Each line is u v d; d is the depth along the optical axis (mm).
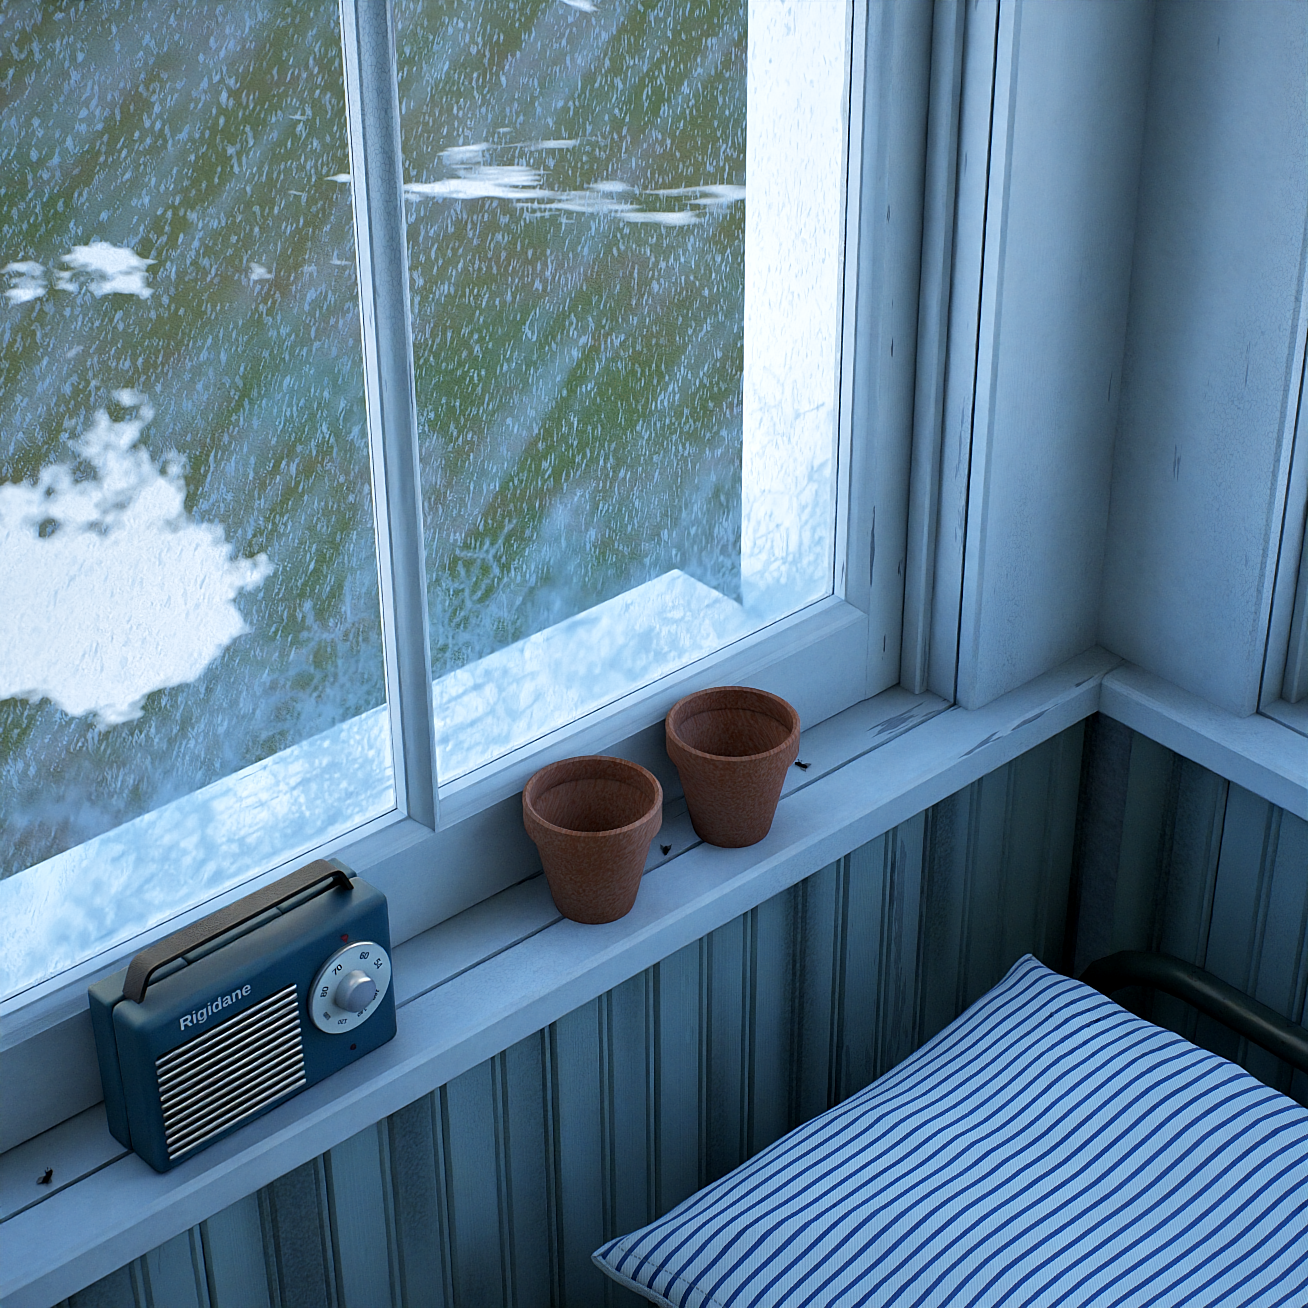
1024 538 1695
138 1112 1354
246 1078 1381
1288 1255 1421
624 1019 1617
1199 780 1783
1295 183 1539
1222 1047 1861
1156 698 1746
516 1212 1621
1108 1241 1426
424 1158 1539
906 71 1525
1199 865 1812
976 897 1838
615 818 1566
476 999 1490
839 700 1725
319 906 1398
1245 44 1529
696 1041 1678
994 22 1500
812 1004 1752
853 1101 1566
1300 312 1575
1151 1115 1509
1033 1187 1464
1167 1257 1417
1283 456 1627
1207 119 1570
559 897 1542
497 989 1497
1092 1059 1561
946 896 1811
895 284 1595
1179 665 1751
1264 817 1750
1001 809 1815
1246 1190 1463
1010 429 1637
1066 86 1540
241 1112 1391
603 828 1570
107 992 1339
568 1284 1690
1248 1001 1745
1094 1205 1452
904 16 1506
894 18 1501
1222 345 1624
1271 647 1711
